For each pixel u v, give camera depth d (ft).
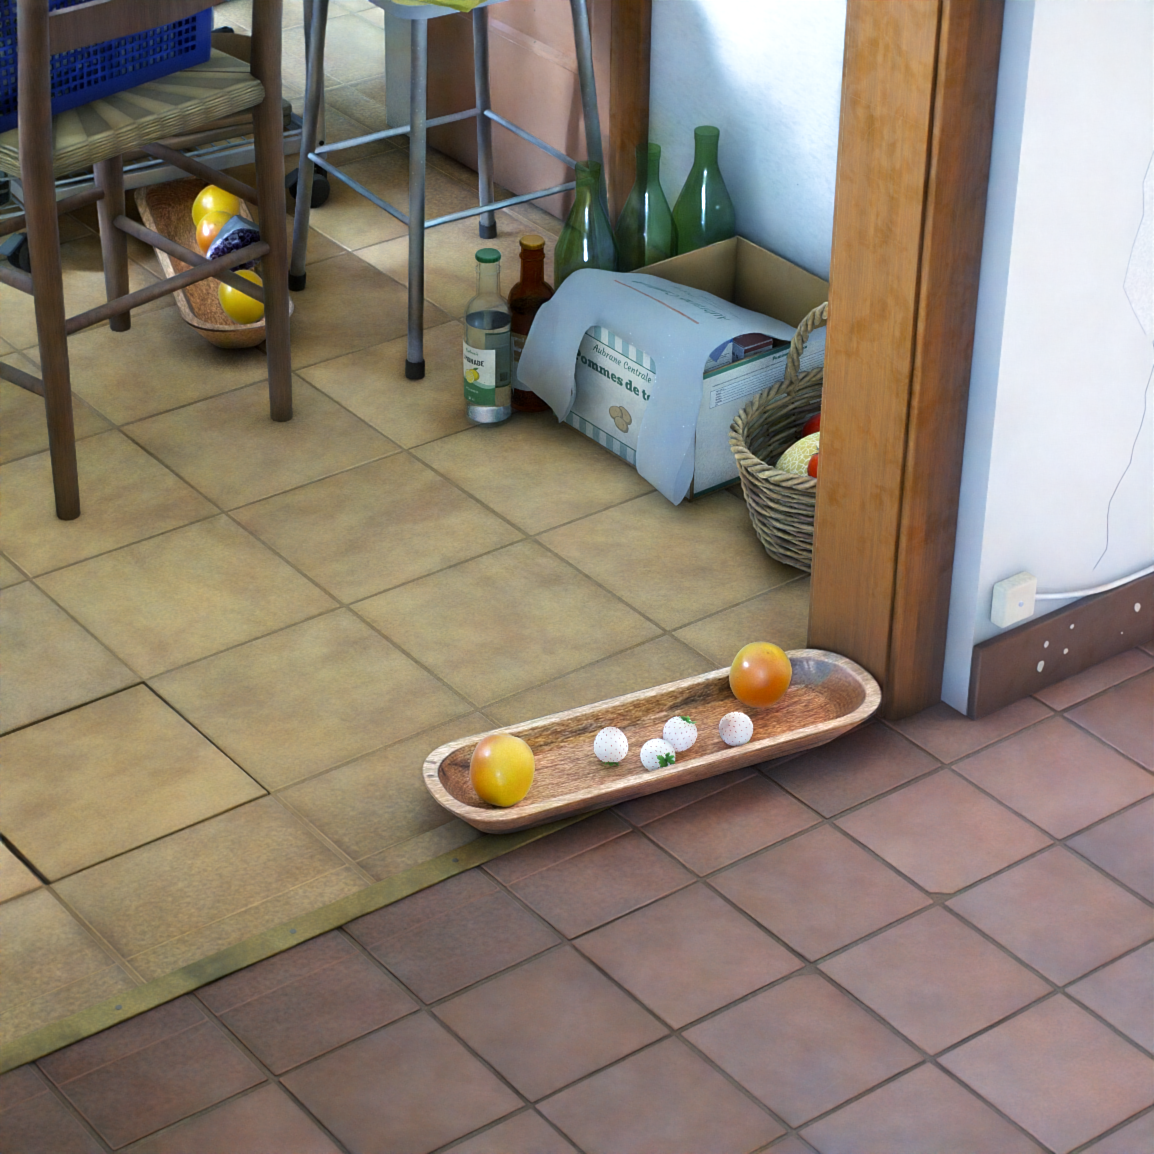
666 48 12.511
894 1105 8.557
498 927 9.246
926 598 10.055
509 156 13.927
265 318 11.855
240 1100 8.544
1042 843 9.659
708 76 12.336
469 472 11.733
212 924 9.242
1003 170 9.266
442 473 11.728
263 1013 8.877
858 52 9.268
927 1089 8.618
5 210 13.825
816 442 11.016
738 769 9.997
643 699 10.054
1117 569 10.477
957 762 10.062
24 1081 8.602
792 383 11.386
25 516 11.396
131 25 10.581
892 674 10.169
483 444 11.932
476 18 12.926
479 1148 8.381
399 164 14.338
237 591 10.943
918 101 9.112
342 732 10.160
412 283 12.231
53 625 10.726
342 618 10.790
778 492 11.057
